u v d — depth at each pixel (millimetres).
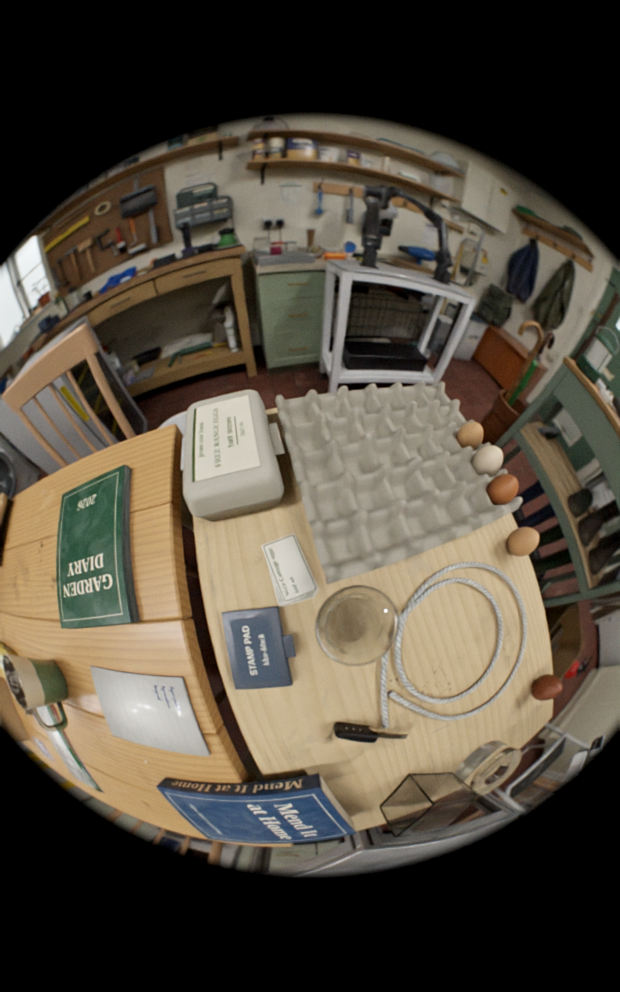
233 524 267
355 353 1106
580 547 471
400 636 208
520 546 223
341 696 185
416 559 254
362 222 804
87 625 163
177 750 117
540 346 521
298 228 844
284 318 1072
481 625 214
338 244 998
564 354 973
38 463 583
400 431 286
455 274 1168
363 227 844
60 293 484
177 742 123
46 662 114
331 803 83
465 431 288
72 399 530
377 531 265
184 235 531
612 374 551
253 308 1373
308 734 162
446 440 318
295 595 232
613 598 275
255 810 71
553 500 589
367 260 637
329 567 209
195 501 210
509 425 794
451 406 336
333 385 1203
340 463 279
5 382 555
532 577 237
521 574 240
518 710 143
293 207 677
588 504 478
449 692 178
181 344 1352
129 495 254
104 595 184
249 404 258
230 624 205
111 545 211
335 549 255
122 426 519
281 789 98
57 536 206
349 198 625
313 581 239
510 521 277
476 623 216
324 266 801
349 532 256
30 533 214
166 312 1146
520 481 1176
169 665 173
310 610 228
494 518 251
